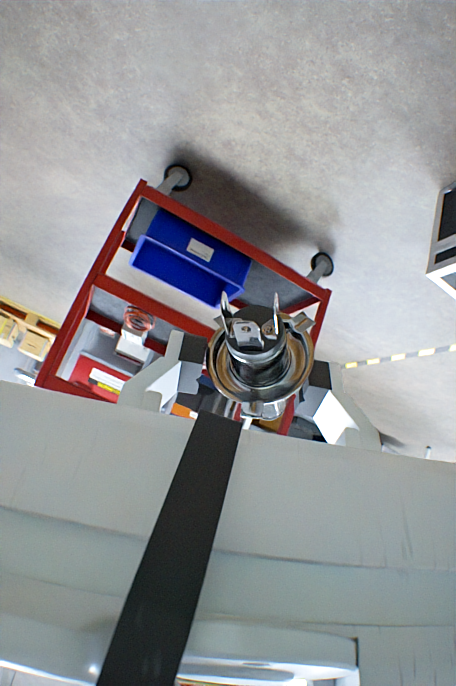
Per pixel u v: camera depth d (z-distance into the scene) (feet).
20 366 24.560
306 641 0.242
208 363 0.534
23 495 0.314
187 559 0.274
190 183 4.410
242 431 0.403
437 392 7.768
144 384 0.449
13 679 8.420
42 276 10.260
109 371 9.002
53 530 0.308
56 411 0.374
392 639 0.284
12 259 9.820
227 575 0.311
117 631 0.227
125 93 3.622
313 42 2.536
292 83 2.945
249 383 0.520
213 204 4.923
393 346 6.684
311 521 0.347
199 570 0.269
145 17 2.744
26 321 14.990
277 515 0.346
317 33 2.456
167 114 3.737
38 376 3.486
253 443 0.393
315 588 0.314
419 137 2.944
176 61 3.094
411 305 5.323
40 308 13.866
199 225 4.247
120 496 0.332
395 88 2.630
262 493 0.358
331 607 0.305
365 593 0.317
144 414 0.394
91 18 2.863
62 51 3.287
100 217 6.231
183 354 0.498
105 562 0.300
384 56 2.426
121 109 3.853
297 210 4.454
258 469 0.374
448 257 2.935
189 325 4.072
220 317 0.570
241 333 0.437
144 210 4.544
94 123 4.179
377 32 2.278
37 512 0.308
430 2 1.927
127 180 5.046
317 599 0.308
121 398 0.430
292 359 0.533
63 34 3.088
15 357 24.502
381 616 0.304
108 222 6.300
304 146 3.542
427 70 2.383
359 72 2.629
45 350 16.447
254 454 0.384
